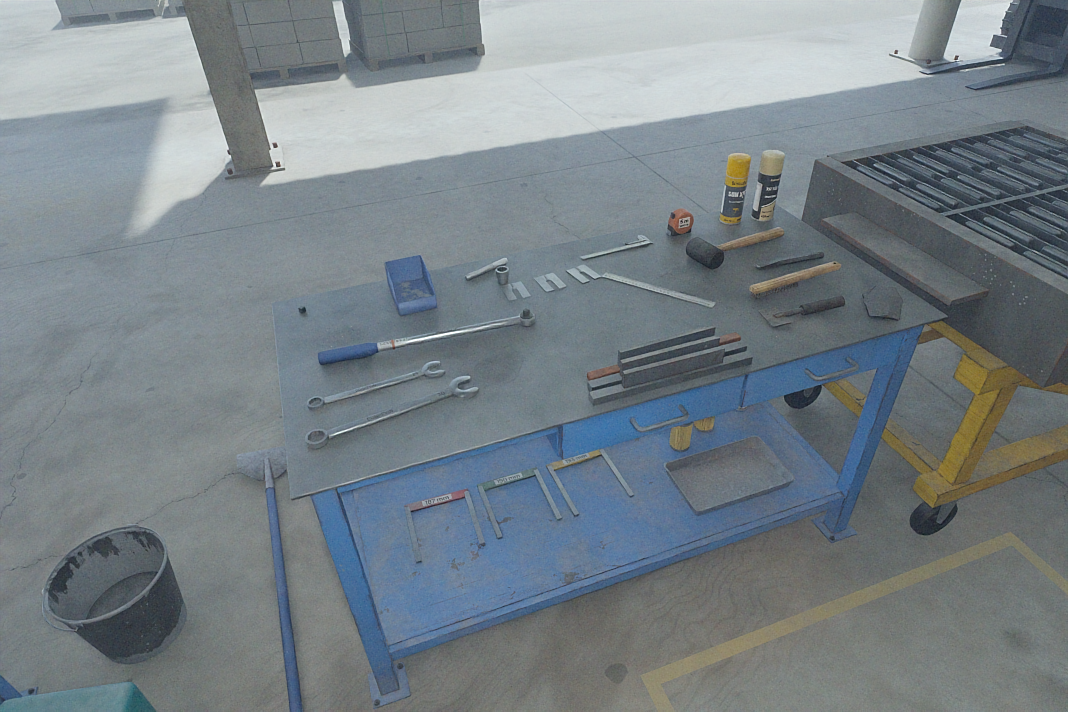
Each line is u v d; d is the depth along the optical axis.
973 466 1.950
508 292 1.794
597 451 2.220
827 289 1.754
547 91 5.968
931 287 1.691
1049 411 2.570
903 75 5.979
